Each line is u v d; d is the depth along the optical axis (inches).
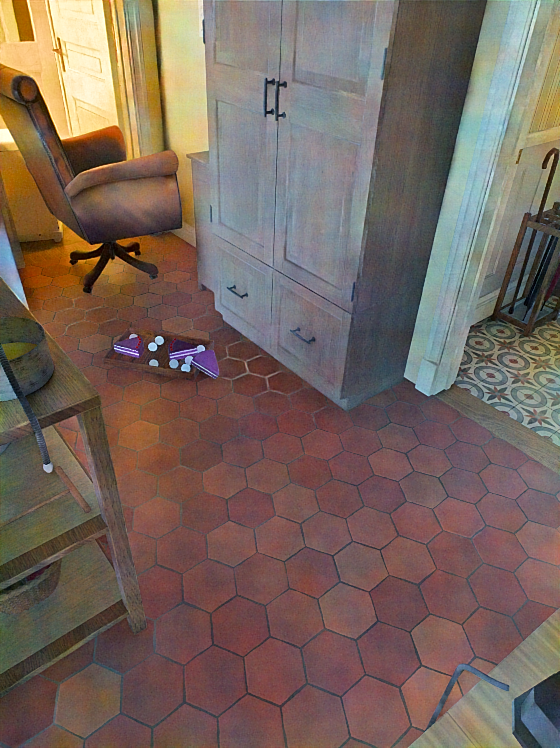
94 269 120.89
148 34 122.18
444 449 84.76
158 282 125.63
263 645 58.88
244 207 89.72
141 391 93.17
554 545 71.04
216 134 88.56
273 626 60.64
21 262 127.78
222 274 103.41
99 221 108.20
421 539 70.92
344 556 68.35
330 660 57.89
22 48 163.44
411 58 61.27
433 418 90.66
